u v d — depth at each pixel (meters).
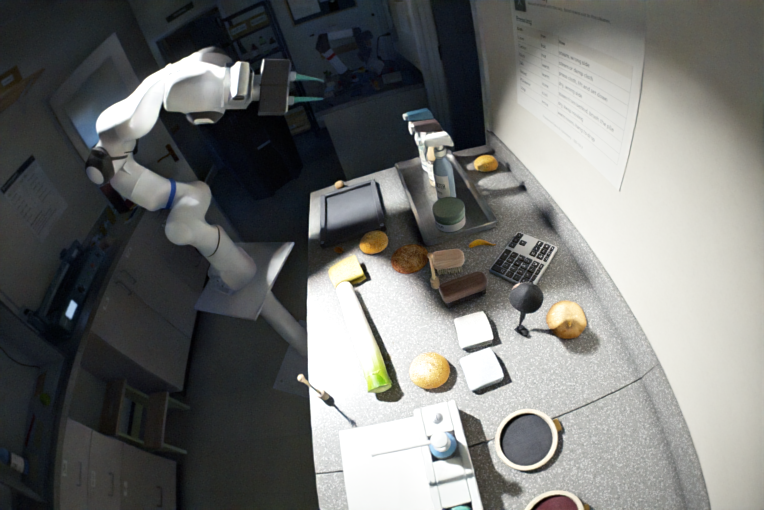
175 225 0.758
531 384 0.533
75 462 0.683
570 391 0.502
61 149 1.299
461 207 0.779
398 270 0.769
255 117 2.340
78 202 1.508
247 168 2.589
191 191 0.840
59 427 0.664
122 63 1.181
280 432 1.461
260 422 1.515
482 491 0.436
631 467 0.376
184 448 1.466
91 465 0.763
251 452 1.409
